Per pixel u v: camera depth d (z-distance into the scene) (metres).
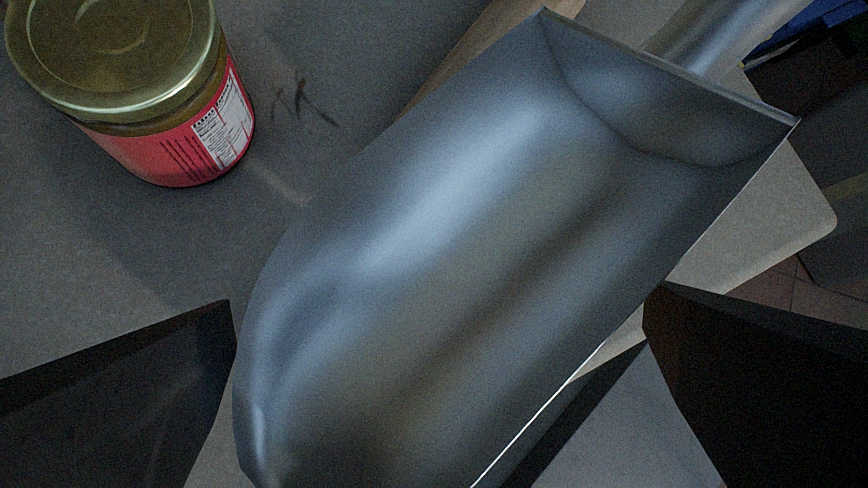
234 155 0.268
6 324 0.253
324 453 0.099
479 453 0.080
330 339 0.105
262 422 0.101
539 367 0.088
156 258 0.268
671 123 0.102
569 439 0.795
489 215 0.111
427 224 0.111
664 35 0.101
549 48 0.114
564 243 0.107
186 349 0.081
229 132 0.249
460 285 0.107
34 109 0.276
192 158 0.243
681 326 0.084
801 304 1.243
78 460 0.061
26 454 0.055
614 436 0.804
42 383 0.060
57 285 0.259
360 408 0.101
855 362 0.055
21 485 0.054
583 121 0.117
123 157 0.235
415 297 0.107
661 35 0.102
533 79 0.115
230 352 0.097
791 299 1.243
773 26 0.103
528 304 0.100
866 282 1.277
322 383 0.103
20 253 0.260
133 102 0.192
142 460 0.072
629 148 0.116
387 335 0.105
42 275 0.259
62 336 0.254
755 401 0.069
